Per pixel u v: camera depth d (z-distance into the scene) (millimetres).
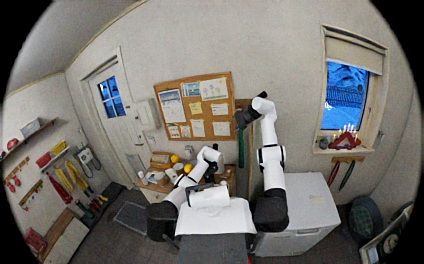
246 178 1322
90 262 883
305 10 475
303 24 540
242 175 1313
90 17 512
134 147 1692
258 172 1246
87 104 1398
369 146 764
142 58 927
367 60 473
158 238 418
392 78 370
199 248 314
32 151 784
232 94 921
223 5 608
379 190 819
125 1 554
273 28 624
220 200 356
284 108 887
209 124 1097
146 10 686
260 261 1028
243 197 1493
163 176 1143
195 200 363
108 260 1004
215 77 891
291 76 759
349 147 820
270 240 774
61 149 1289
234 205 436
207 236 347
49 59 614
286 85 801
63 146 1258
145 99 1116
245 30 680
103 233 1370
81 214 1494
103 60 980
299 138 967
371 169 845
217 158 806
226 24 684
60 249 679
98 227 1448
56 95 1141
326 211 647
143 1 628
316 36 553
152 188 1105
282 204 372
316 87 736
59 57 752
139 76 1021
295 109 866
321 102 765
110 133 1703
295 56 680
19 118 534
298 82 764
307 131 918
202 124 1112
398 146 561
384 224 523
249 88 885
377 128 648
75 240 1001
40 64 536
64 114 1343
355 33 390
